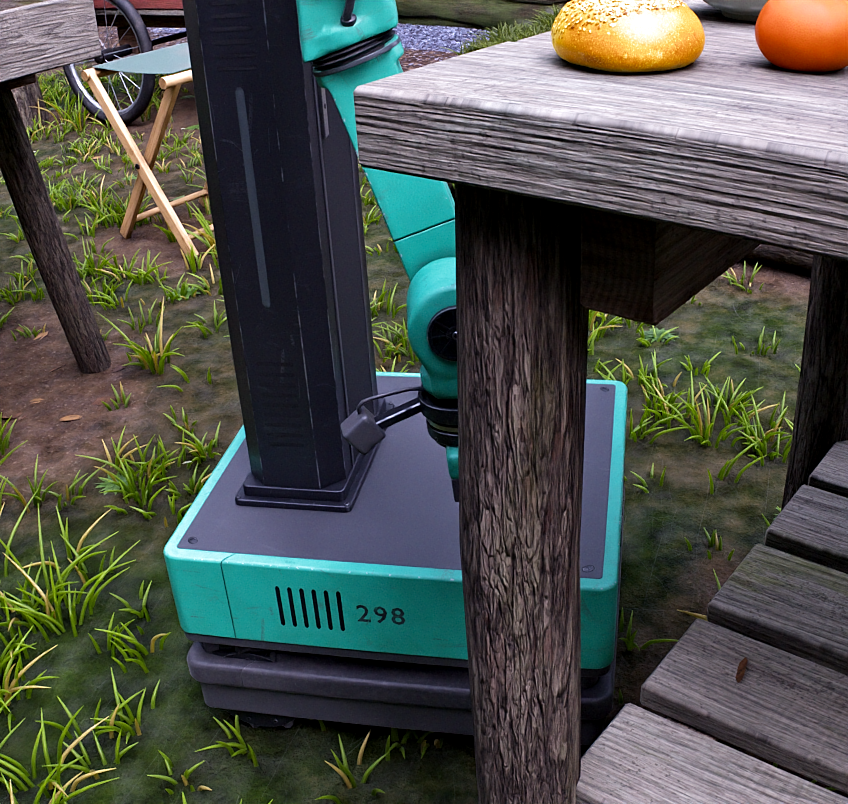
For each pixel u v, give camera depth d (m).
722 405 1.672
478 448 0.569
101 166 3.089
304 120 0.894
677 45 0.477
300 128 0.895
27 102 3.607
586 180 0.433
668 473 1.520
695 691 0.788
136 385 1.861
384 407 1.213
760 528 1.389
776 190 0.382
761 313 1.982
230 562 0.993
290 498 1.066
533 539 0.585
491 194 0.497
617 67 0.483
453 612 0.970
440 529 1.019
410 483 1.092
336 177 0.989
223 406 1.773
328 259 0.977
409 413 0.780
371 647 1.011
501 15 4.814
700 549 1.358
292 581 0.988
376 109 0.488
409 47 4.584
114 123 2.358
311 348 0.988
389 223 0.762
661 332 1.923
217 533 1.032
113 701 1.169
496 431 0.556
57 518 1.503
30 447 1.689
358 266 1.083
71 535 1.463
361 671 1.047
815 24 0.463
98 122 3.581
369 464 1.119
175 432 1.705
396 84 0.492
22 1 1.554
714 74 0.483
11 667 1.125
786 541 0.950
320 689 1.050
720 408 1.662
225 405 1.776
